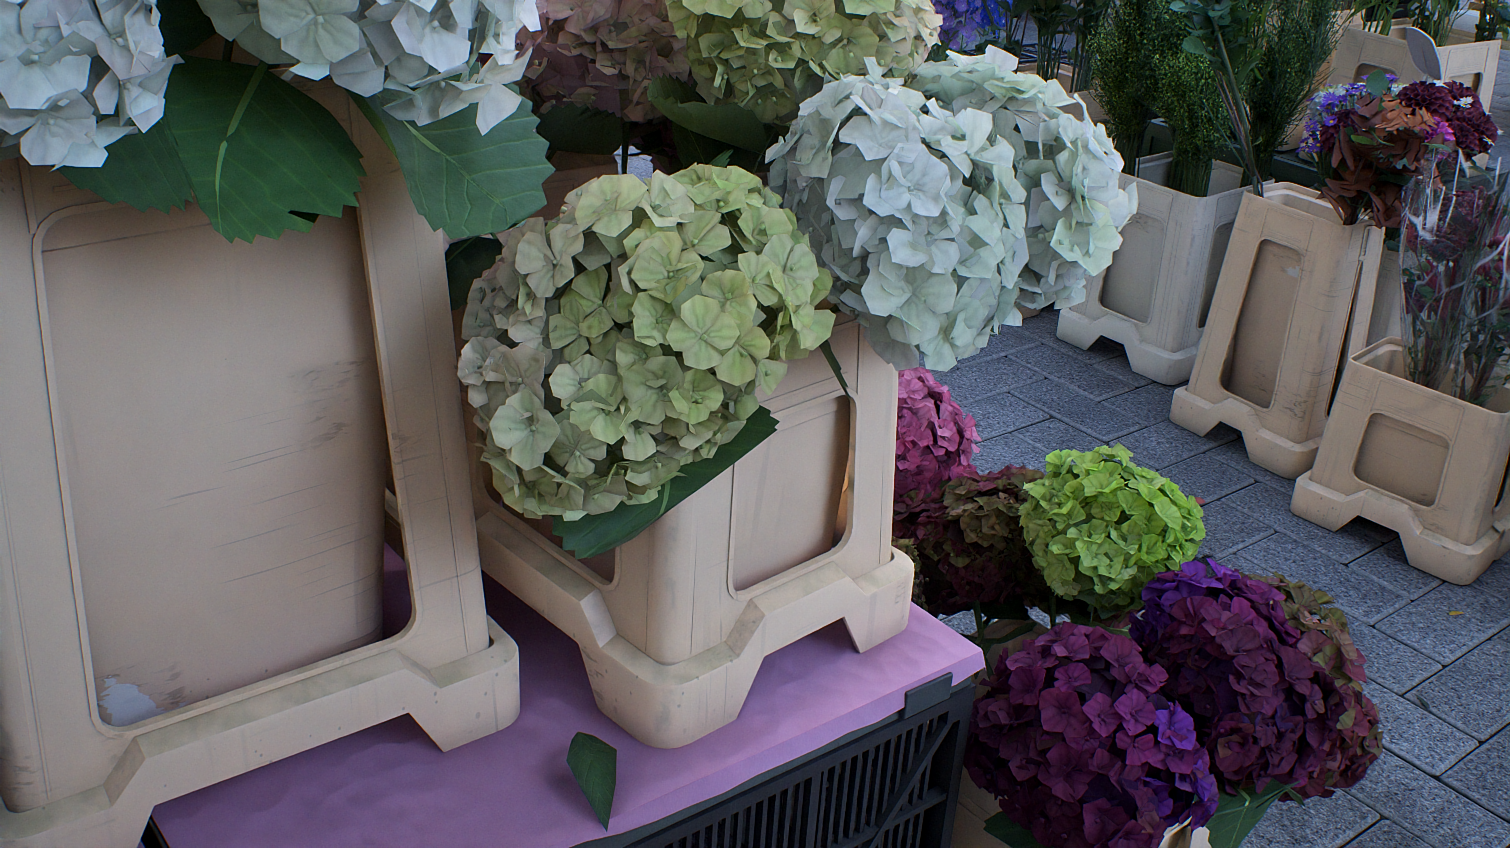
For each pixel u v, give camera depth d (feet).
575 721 3.141
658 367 2.316
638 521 2.676
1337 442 6.875
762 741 3.117
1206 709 3.581
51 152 1.839
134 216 2.355
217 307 2.520
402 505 2.805
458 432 2.839
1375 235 7.131
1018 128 2.970
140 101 1.878
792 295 2.460
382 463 2.908
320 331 2.667
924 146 2.600
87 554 2.571
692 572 2.989
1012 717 3.496
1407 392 6.571
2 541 2.353
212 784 2.890
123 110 1.890
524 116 2.477
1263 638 3.733
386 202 2.575
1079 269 2.955
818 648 3.434
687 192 2.456
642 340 2.311
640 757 3.047
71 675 2.505
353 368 2.745
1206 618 3.610
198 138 2.194
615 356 2.369
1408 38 7.624
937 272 2.620
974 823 4.107
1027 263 2.948
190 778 2.662
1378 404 6.683
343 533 2.898
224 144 2.208
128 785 2.588
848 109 2.646
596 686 3.163
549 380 2.372
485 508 3.430
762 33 2.873
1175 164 8.795
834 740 3.248
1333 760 3.777
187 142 2.179
